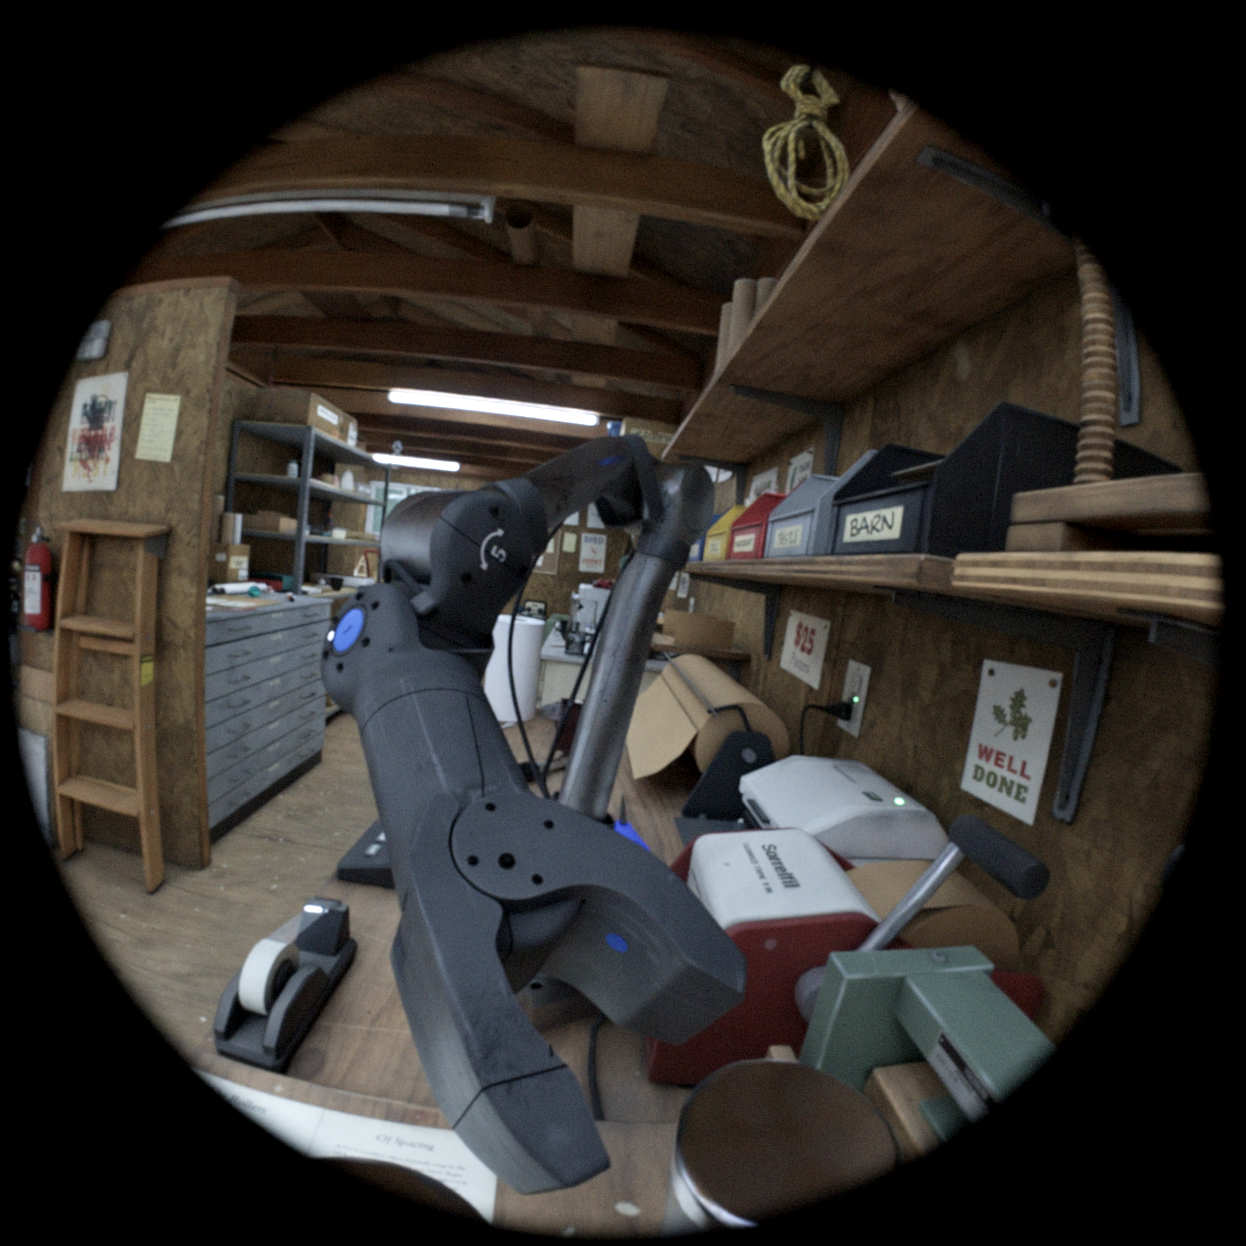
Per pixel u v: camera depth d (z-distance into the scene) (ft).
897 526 1.165
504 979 0.482
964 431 2.071
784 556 1.861
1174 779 1.064
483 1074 0.419
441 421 13.347
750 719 2.779
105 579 5.116
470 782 0.684
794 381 3.001
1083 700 1.362
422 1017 0.550
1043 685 1.560
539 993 1.350
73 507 4.988
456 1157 0.829
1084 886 1.285
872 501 1.286
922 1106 0.637
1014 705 1.675
